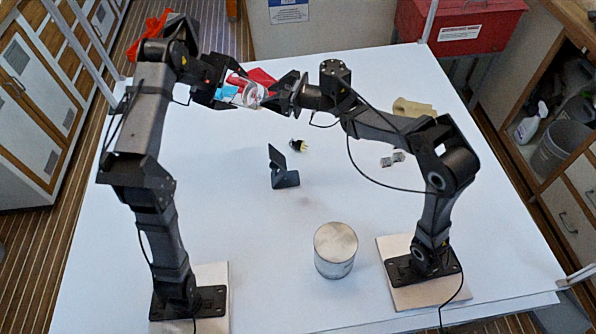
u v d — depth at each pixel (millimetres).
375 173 1071
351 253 793
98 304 863
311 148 1140
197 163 1121
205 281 873
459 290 817
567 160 1603
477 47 1669
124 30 3152
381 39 2082
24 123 1822
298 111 832
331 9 1886
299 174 1080
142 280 896
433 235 709
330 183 1055
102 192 1067
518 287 849
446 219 705
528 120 1920
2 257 1843
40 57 1997
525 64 1813
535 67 1743
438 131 587
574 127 1811
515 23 1579
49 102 2043
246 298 860
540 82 2017
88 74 2496
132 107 576
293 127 1199
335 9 1889
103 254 943
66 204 2042
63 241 1897
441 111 1219
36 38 1978
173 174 1098
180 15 660
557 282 842
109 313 849
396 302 825
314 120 1215
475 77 2305
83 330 827
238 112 1254
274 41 2009
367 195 1025
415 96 1269
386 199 1014
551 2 1541
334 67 737
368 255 915
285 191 1044
